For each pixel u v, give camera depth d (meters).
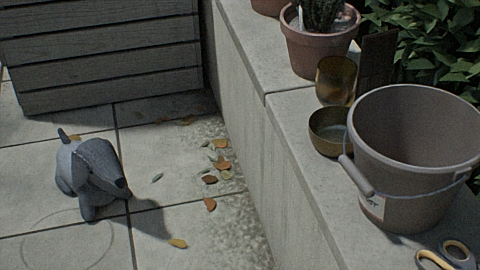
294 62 1.216
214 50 1.940
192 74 2.096
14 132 1.989
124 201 1.731
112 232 1.637
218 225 1.650
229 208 1.699
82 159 1.519
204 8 1.996
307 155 1.046
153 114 2.051
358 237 0.899
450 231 0.905
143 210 1.702
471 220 0.921
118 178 1.498
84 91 2.030
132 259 1.565
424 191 0.809
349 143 0.999
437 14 1.325
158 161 1.861
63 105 2.045
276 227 1.454
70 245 1.603
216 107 2.070
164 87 2.101
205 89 2.157
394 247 0.883
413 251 0.876
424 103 0.924
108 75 2.014
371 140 0.949
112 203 1.723
